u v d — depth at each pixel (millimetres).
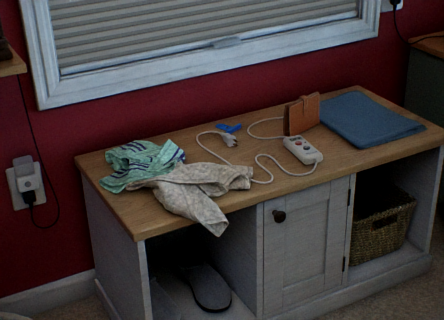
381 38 2064
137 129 1793
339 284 1831
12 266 1792
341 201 1690
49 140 1685
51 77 1602
